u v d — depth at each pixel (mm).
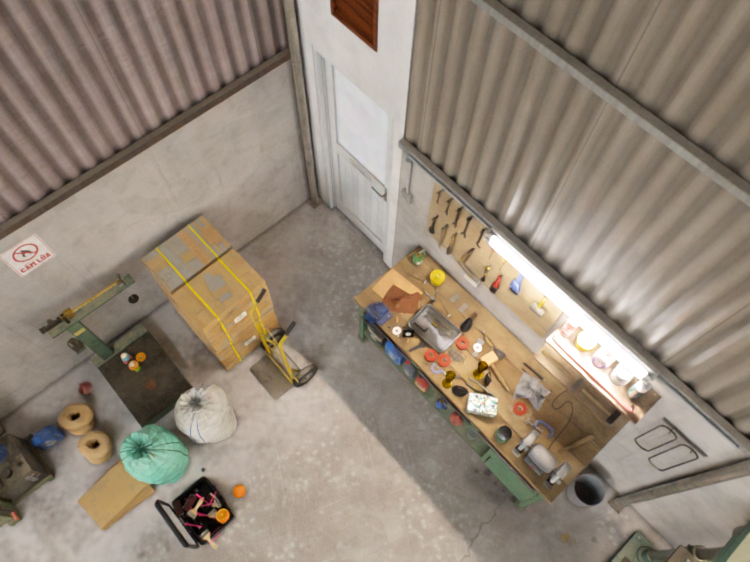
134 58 3549
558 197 3146
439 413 4992
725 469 3386
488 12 2645
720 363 3015
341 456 5018
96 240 4369
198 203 4879
